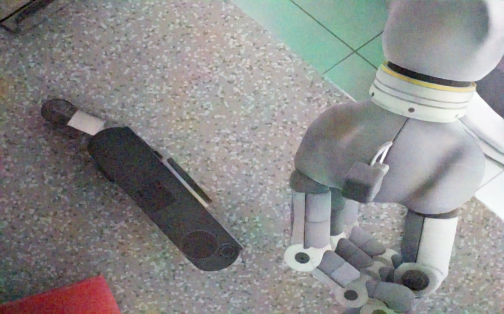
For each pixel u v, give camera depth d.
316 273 0.799
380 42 1.843
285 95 0.922
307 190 0.784
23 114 0.912
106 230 0.903
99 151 0.831
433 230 0.793
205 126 0.916
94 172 0.908
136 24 0.925
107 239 0.902
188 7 0.929
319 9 1.847
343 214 0.826
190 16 0.928
